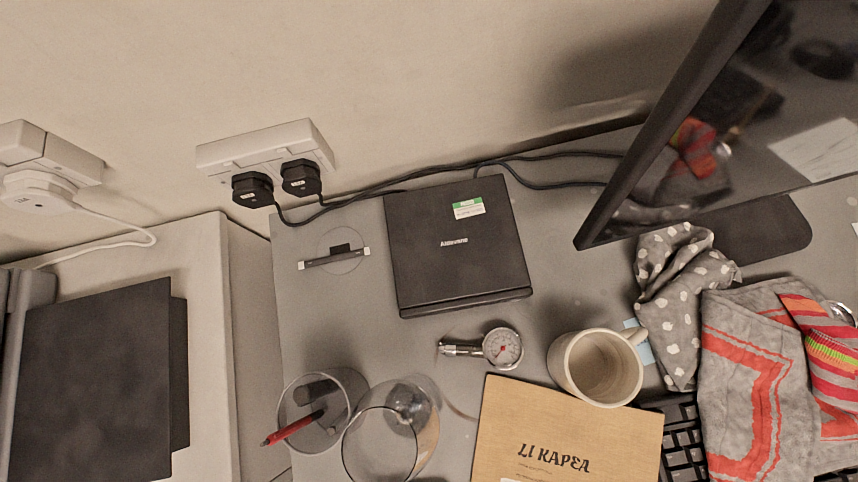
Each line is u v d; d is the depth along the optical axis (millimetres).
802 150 283
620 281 493
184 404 471
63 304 489
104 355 462
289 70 356
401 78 400
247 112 397
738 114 211
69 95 326
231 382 495
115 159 420
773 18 149
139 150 415
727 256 476
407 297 474
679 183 283
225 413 472
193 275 534
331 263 538
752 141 247
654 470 406
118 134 384
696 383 428
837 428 379
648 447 411
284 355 507
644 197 291
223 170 435
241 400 522
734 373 411
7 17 253
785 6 144
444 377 479
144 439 427
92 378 455
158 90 343
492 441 447
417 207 510
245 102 383
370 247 542
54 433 439
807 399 397
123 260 552
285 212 572
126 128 379
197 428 470
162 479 414
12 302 489
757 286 453
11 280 496
